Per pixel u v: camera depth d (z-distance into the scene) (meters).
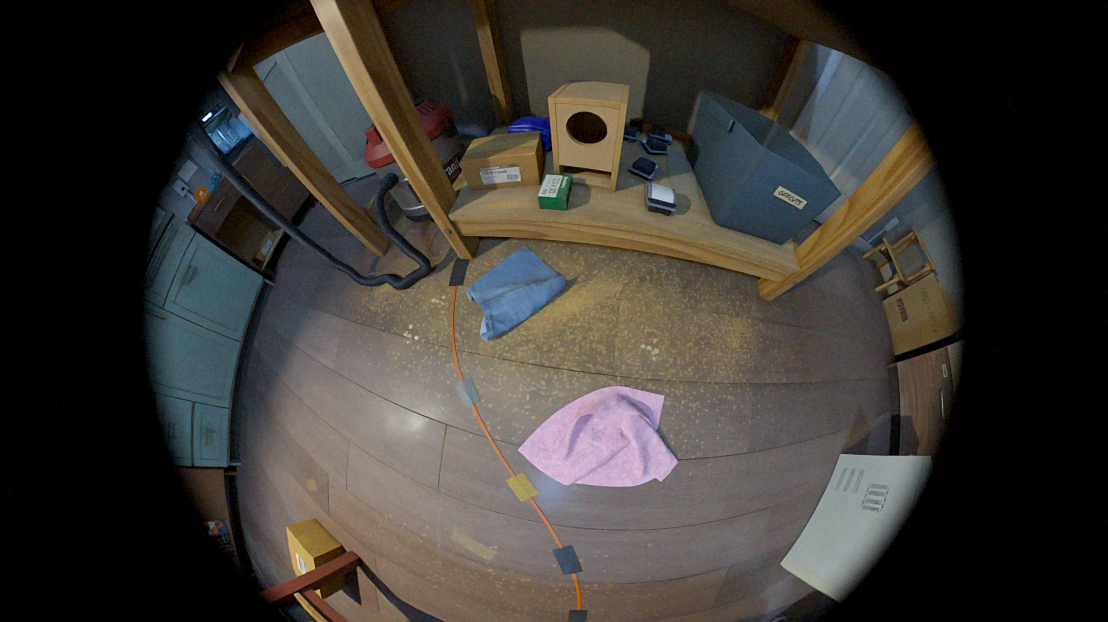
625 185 0.463
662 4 0.199
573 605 0.252
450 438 0.457
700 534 0.310
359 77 0.136
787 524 0.244
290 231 0.343
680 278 0.572
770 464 0.348
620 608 0.234
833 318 0.468
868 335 0.402
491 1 0.232
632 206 0.436
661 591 0.245
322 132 0.622
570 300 0.568
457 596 0.259
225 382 0.352
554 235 0.500
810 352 0.443
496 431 0.462
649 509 0.364
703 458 0.395
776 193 0.262
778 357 0.459
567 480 0.402
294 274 0.748
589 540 0.344
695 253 0.450
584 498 0.391
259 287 0.633
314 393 0.500
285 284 0.734
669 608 0.207
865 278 0.506
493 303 0.540
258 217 0.658
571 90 0.297
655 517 0.352
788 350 0.460
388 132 0.244
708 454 0.397
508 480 0.415
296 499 0.319
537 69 0.491
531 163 0.417
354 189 0.951
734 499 0.333
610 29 0.322
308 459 0.402
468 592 0.270
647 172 0.442
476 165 0.415
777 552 0.205
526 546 0.344
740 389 0.445
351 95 0.471
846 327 0.443
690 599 0.209
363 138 0.723
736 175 0.291
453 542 0.343
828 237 0.254
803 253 0.343
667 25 0.260
